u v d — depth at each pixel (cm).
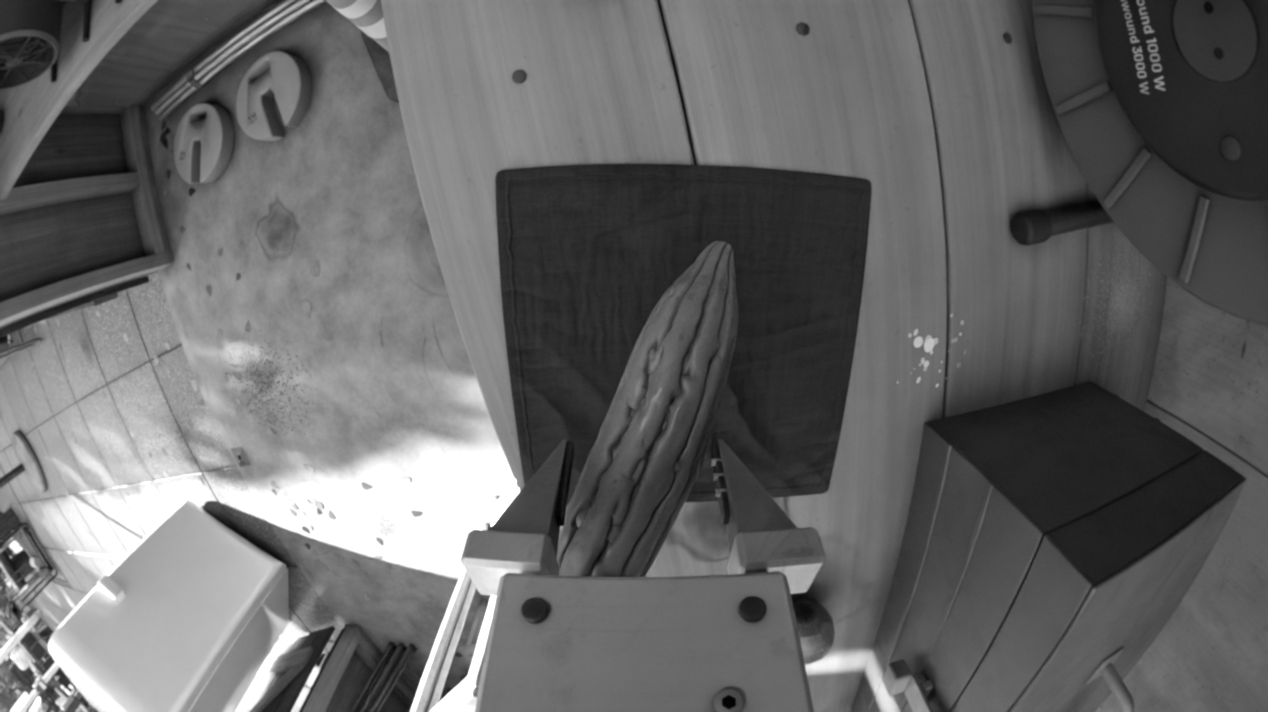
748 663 8.2
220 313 109.4
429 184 22.1
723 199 22.8
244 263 104.6
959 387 27.3
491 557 11.1
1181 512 13.2
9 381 112.5
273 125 88.4
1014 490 19.7
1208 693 14.8
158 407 121.2
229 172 94.5
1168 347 25.6
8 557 146.1
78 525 151.7
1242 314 9.1
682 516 30.0
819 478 29.1
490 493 133.1
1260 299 7.9
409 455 128.0
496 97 20.6
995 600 19.8
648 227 23.2
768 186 22.6
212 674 91.9
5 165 30.1
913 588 29.7
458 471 130.2
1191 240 11.2
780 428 27.6
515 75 20.2
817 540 11.4
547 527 12.2
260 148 93.2
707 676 8.0
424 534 139.2
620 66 20.3
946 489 25.6
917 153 21.9
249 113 84.4
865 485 29.8
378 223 103.8
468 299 24.5
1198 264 11.2
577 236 23.3
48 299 54.1
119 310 106.1
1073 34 13.7
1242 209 7.9
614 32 19.6
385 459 128.5
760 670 8.0
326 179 98.5
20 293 46.7
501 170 22.0
